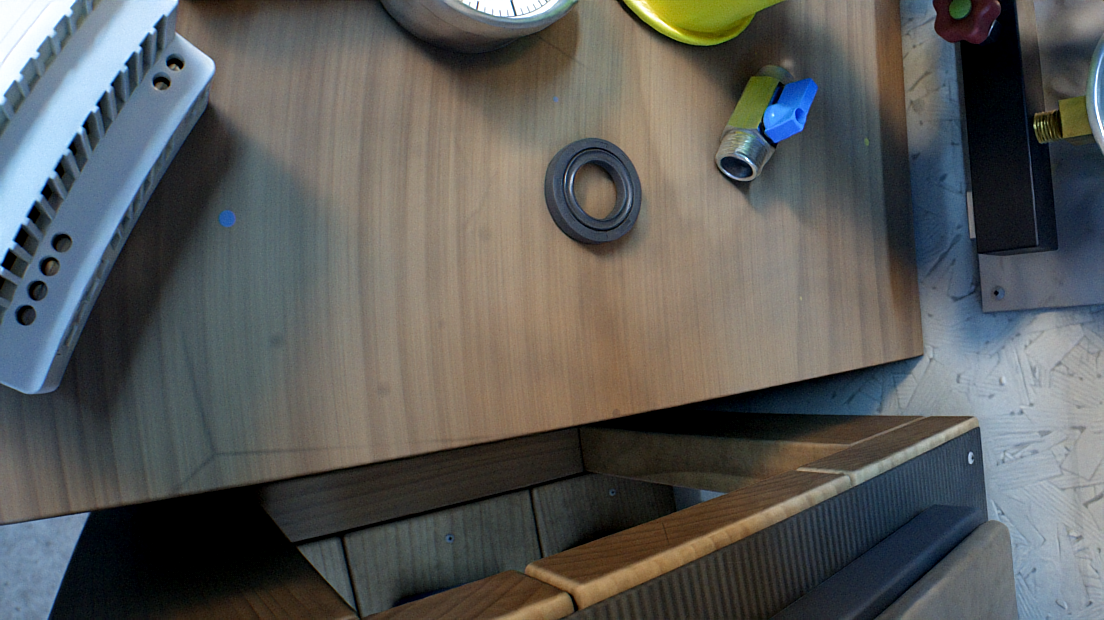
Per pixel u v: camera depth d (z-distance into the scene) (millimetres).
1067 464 386
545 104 187
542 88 186
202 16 88
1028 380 396
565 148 190
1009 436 401
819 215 329
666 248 236
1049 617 392
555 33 190
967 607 250
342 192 126
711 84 262
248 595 113
